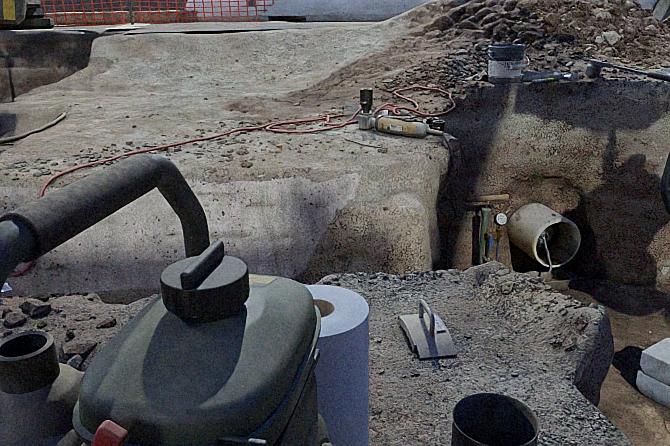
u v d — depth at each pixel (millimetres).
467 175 3190
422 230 1967
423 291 1222
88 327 1068
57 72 5629
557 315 1033
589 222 3456
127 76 4106
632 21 4203
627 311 3062
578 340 955
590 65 3268
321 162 2083
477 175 3207
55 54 5618
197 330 400
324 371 635
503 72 3137
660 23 4352
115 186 423
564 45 3888
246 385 364
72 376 497
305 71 4316
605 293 3255
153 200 1946
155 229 1966
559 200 3453
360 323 644
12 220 343
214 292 394
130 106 3218
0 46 5527
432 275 1291
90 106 3249
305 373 443
